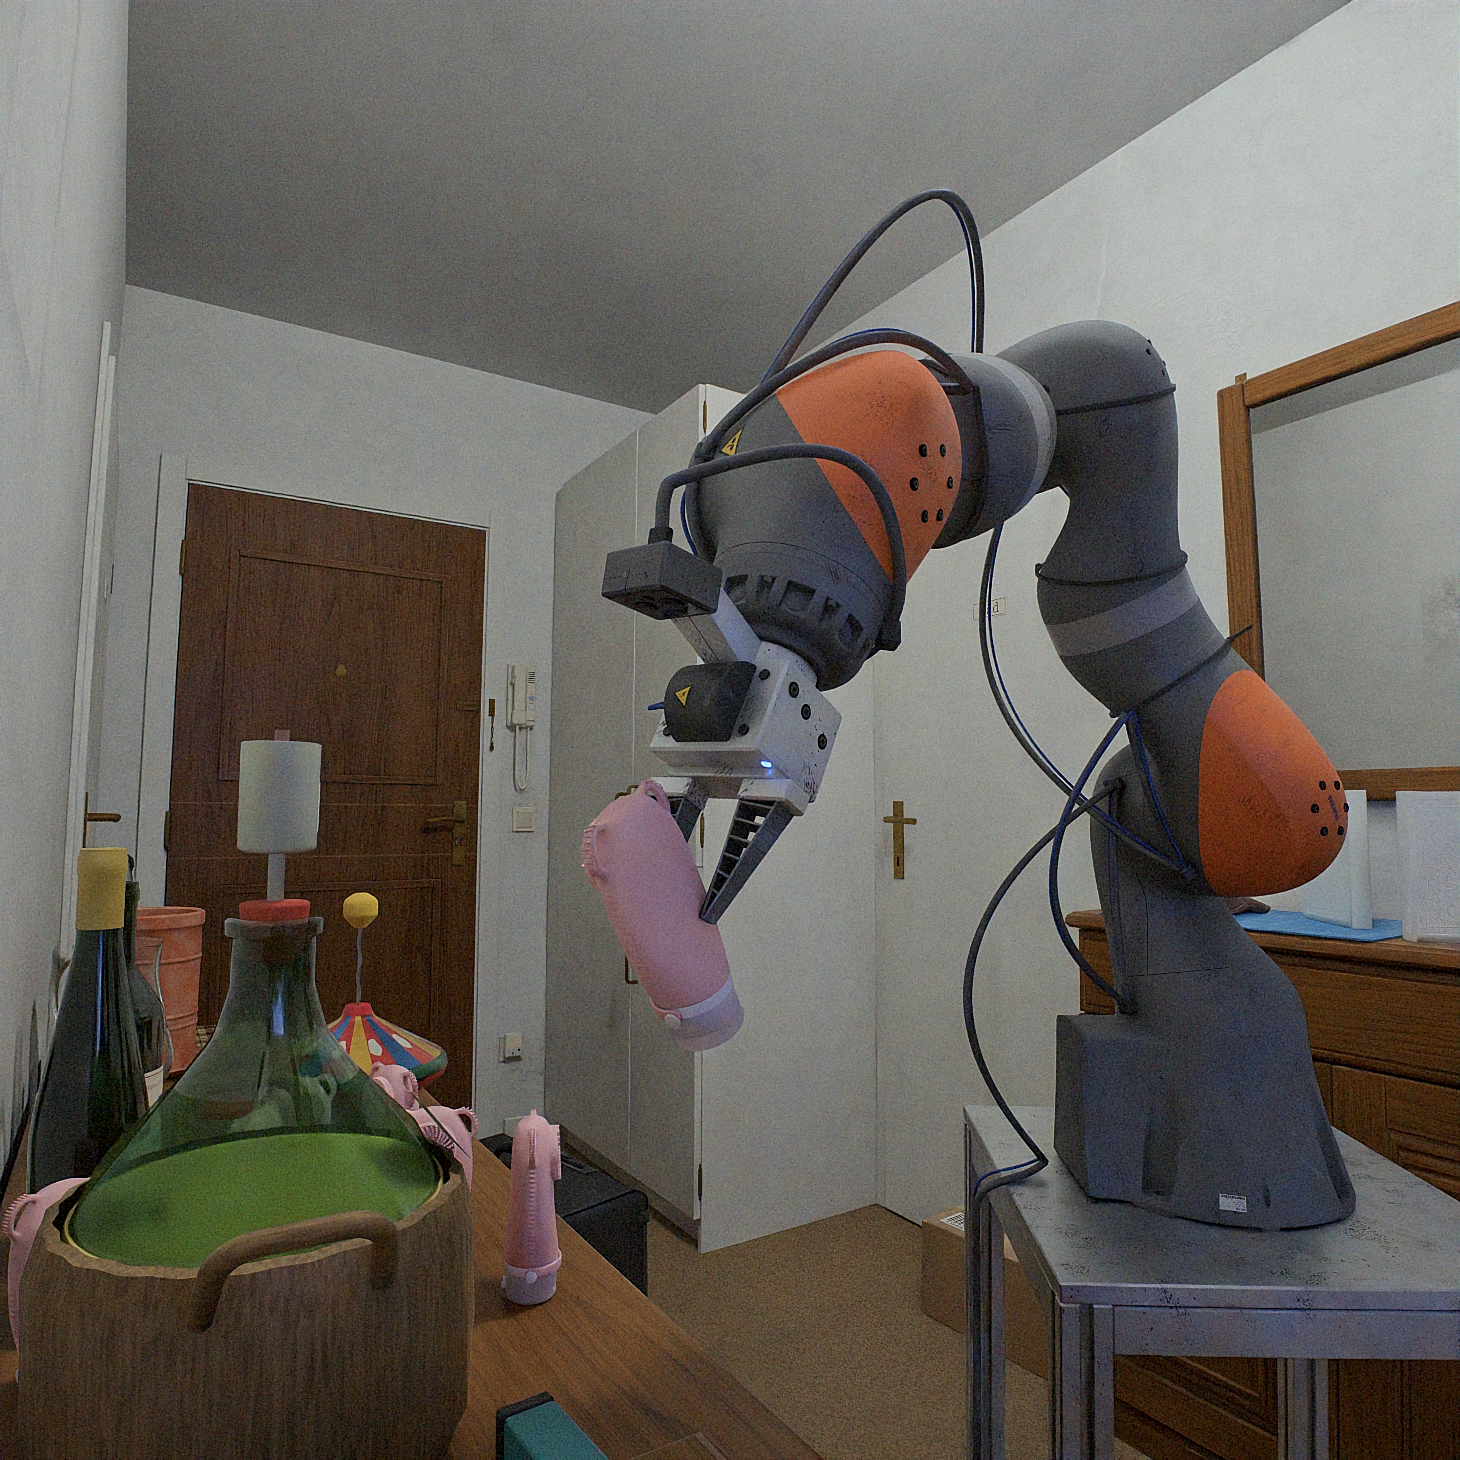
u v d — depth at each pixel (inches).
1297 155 68.91
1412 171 62.20
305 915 20.80
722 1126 91.64
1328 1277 27.48
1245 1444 54.47
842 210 91.69
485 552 124.09
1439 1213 31.73
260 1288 16.42
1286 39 69.50
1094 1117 34.13
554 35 70.38
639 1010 100.61
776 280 104.21
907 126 79.99
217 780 105.19
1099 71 73.35
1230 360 72.92
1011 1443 61.64
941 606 97.05
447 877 118.35
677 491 99.32
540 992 124.36
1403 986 49.23
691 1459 15.65
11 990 39.55
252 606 108.42
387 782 115.02
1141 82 74.37
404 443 119.85
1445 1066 47.34
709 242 97.15
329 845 111.11
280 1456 16.10
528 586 127.59
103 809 99.51
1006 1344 71.70
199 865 103.59
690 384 130.19
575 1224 63.94
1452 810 50.54
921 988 96.64
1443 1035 47.51
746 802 18.45
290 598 110.72
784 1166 95.19
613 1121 104.40
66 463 50.86
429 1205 19.38
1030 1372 69.79
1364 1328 26.73
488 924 120.65
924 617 99.07
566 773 120.41
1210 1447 56.24
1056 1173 36.07
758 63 73.15
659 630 101.11
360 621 114.88
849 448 20.08
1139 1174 33.14
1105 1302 27.36
